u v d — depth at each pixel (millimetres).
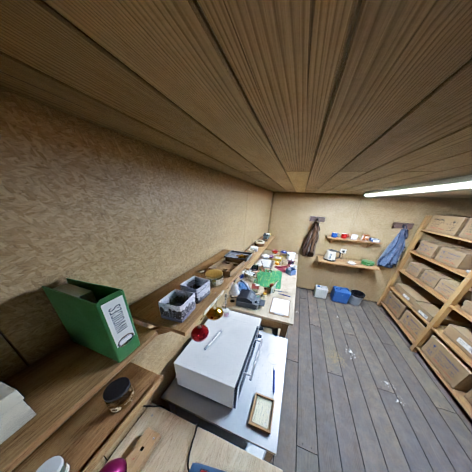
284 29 134
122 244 454
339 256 2396
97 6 124
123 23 136
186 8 123
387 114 251
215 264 817
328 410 1239
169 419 668
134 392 470
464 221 1561
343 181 1005
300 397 1313
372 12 119
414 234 2153
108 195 396
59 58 175
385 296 2486
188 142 427
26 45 162
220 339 883
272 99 228
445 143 349
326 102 228
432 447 1075
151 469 544
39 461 348
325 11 120
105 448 368
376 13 120
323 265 2704
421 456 1033
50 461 320
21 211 277
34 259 303
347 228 2378
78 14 131
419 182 895
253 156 532
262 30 136
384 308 2514
